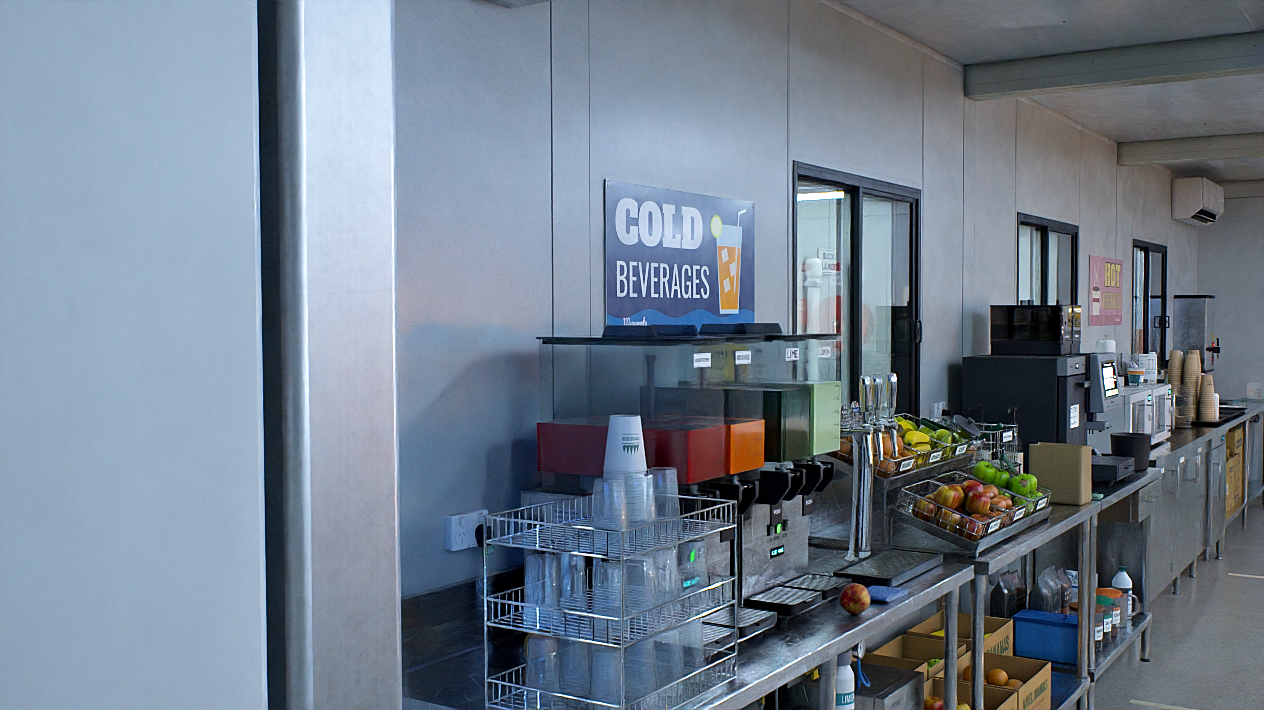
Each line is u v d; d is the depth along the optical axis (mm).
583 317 3055
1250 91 6060
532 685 2379
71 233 273
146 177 288
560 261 2972
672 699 2236
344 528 345
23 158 263
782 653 2646
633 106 3227
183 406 298
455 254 2660
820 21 4169
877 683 3434
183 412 298
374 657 355
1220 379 10408
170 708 296
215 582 306
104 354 280
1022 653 5054
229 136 307
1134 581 6163
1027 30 4731
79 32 273
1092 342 7442
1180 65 4925
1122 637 5358
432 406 2608
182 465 298
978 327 5630
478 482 2737
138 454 288
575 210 3019
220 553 307
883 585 3257
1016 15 4490
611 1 3134
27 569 266
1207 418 7992
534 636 2553
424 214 2577
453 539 2630
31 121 264
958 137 5355
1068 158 6899
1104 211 7639
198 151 300
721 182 3623
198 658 302
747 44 3741
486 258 2746
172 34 293
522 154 2845
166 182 293
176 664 297
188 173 298
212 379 304
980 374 5166
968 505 3821
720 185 3619
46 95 267
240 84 310
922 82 4980
